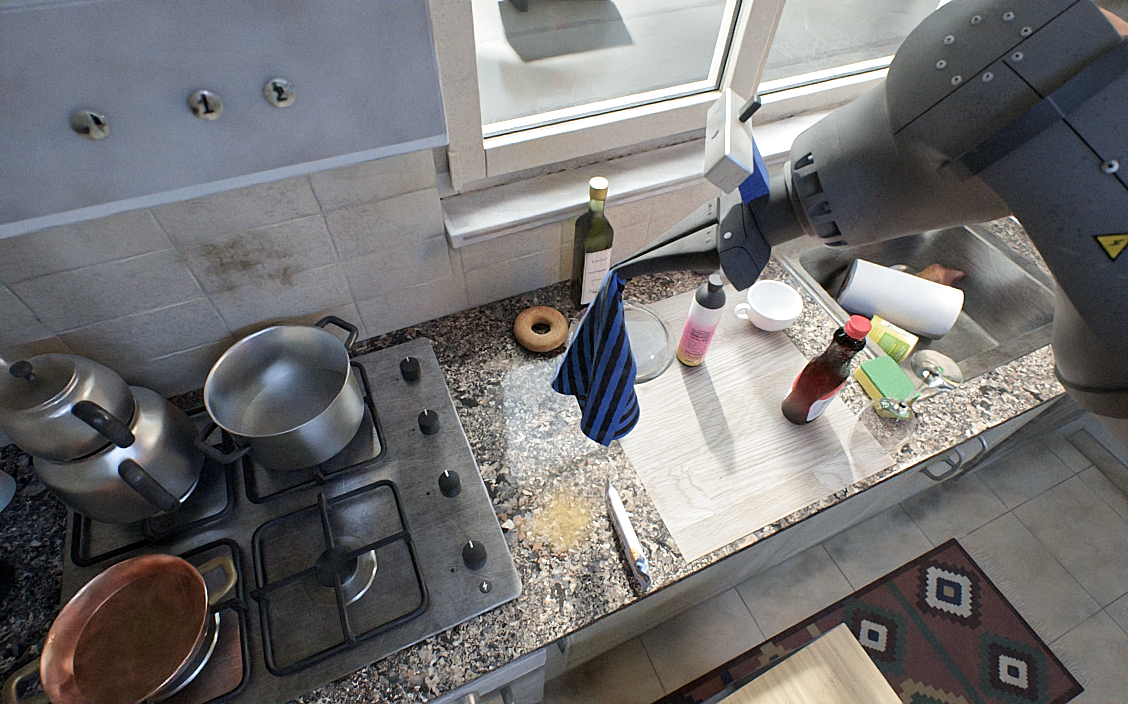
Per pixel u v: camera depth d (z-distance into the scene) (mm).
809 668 917
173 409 818
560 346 1090
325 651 738
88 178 285
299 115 305
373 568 817
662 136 1081
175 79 269
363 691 731
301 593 795
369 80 306
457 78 833
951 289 1293
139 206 305
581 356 683
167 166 296
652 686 1534
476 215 982
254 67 279
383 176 847
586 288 1083
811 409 935
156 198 306
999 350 1121
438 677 744
